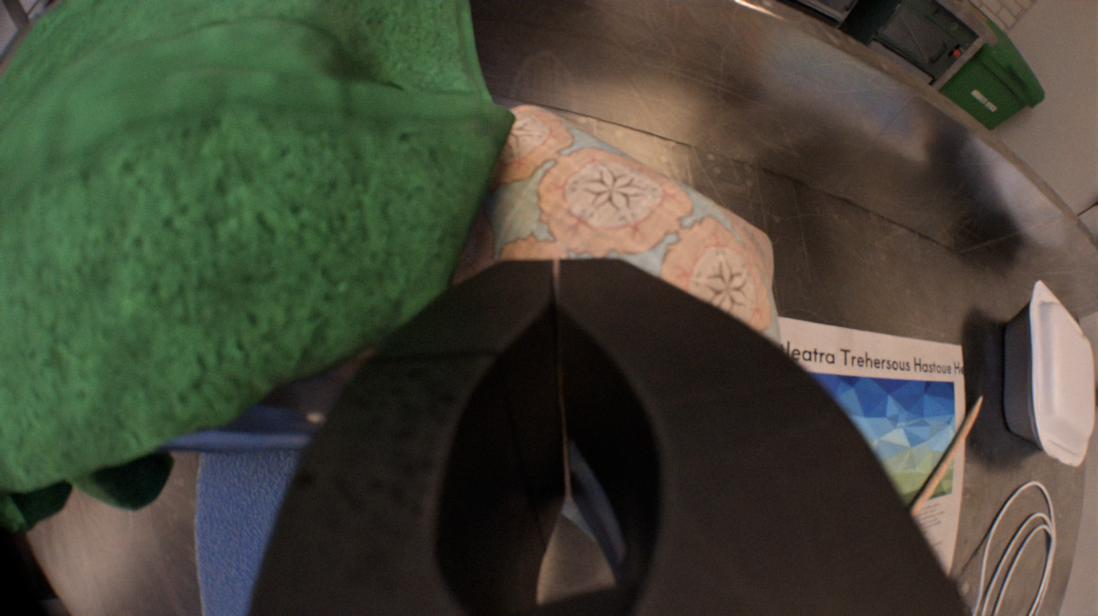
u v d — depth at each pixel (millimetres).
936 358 205
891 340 203
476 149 76
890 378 192
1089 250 181
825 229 225
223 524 89
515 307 60
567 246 109
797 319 196
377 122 52
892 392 189
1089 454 512
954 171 181
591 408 60
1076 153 796
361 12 77
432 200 64
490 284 69
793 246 215
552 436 75
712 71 175
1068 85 801
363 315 54
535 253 116
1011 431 195
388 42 88
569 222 111
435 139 64
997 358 220
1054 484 181
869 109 167
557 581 126
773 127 198
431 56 103
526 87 208
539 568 77
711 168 225
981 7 1110
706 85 184
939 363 204
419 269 63
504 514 51
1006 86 962
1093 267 195
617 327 55
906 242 239
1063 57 800
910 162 189
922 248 241
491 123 81
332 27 61
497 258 129
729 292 111
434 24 103
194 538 78
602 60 182
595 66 187
